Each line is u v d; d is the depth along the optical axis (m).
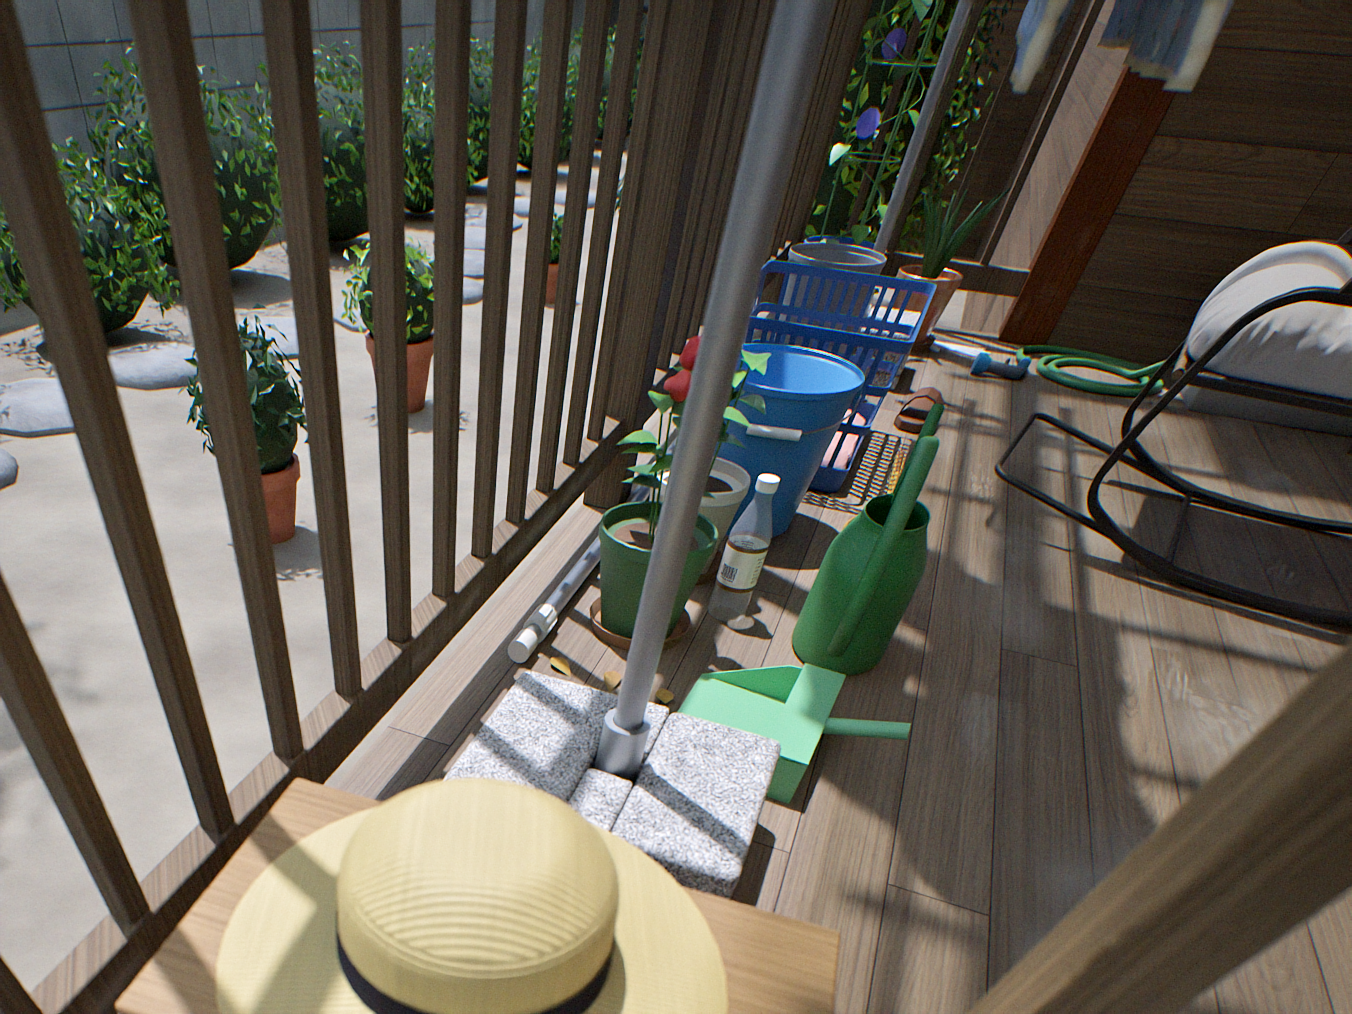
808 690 1.069
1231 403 2.021
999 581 1.427
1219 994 0.851
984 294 3.523
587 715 0.921
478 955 0.417
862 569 1.099
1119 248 2.178
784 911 0.903
